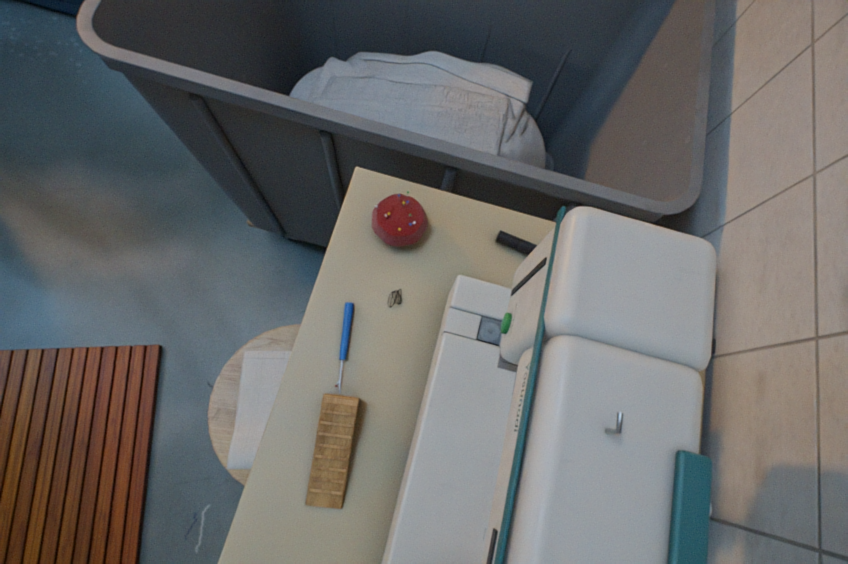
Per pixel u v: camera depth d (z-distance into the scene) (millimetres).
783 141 572
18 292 1228
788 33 618
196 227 1336
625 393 259
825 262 465
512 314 374
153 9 702
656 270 284
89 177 1341
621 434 252
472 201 609
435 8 1013
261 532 472
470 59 1117
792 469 440
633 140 856
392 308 555
